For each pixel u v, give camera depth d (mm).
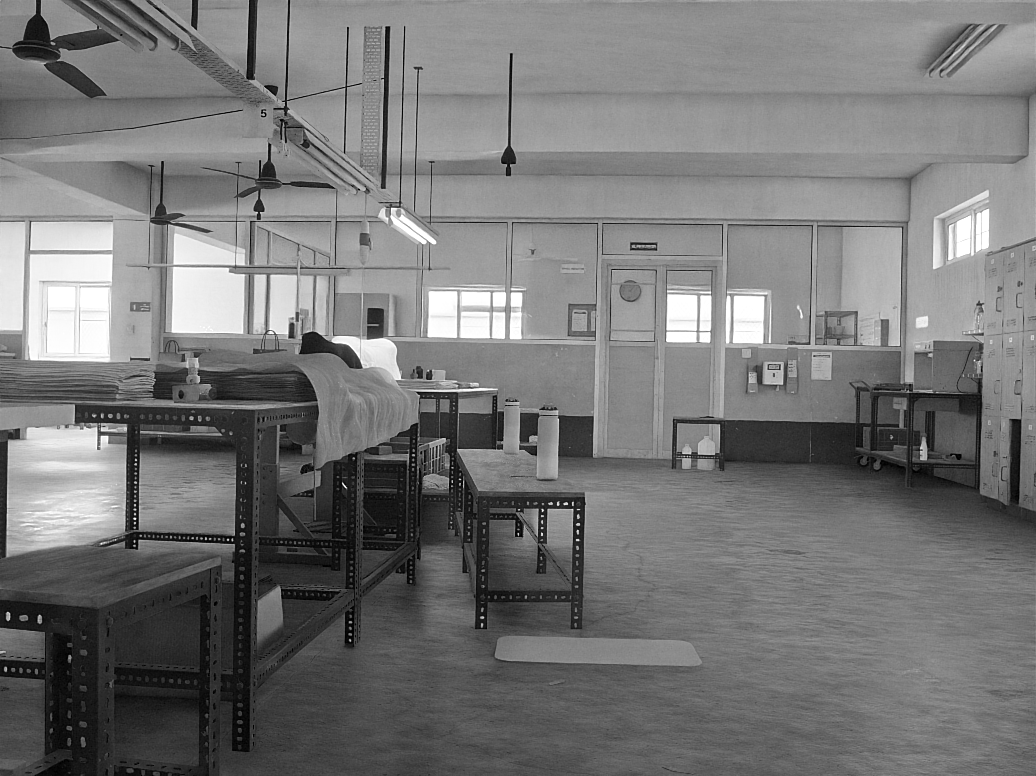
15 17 5054
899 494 7944
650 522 6080
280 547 4898
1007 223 7982
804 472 9800
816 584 4273
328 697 2629
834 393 10884
